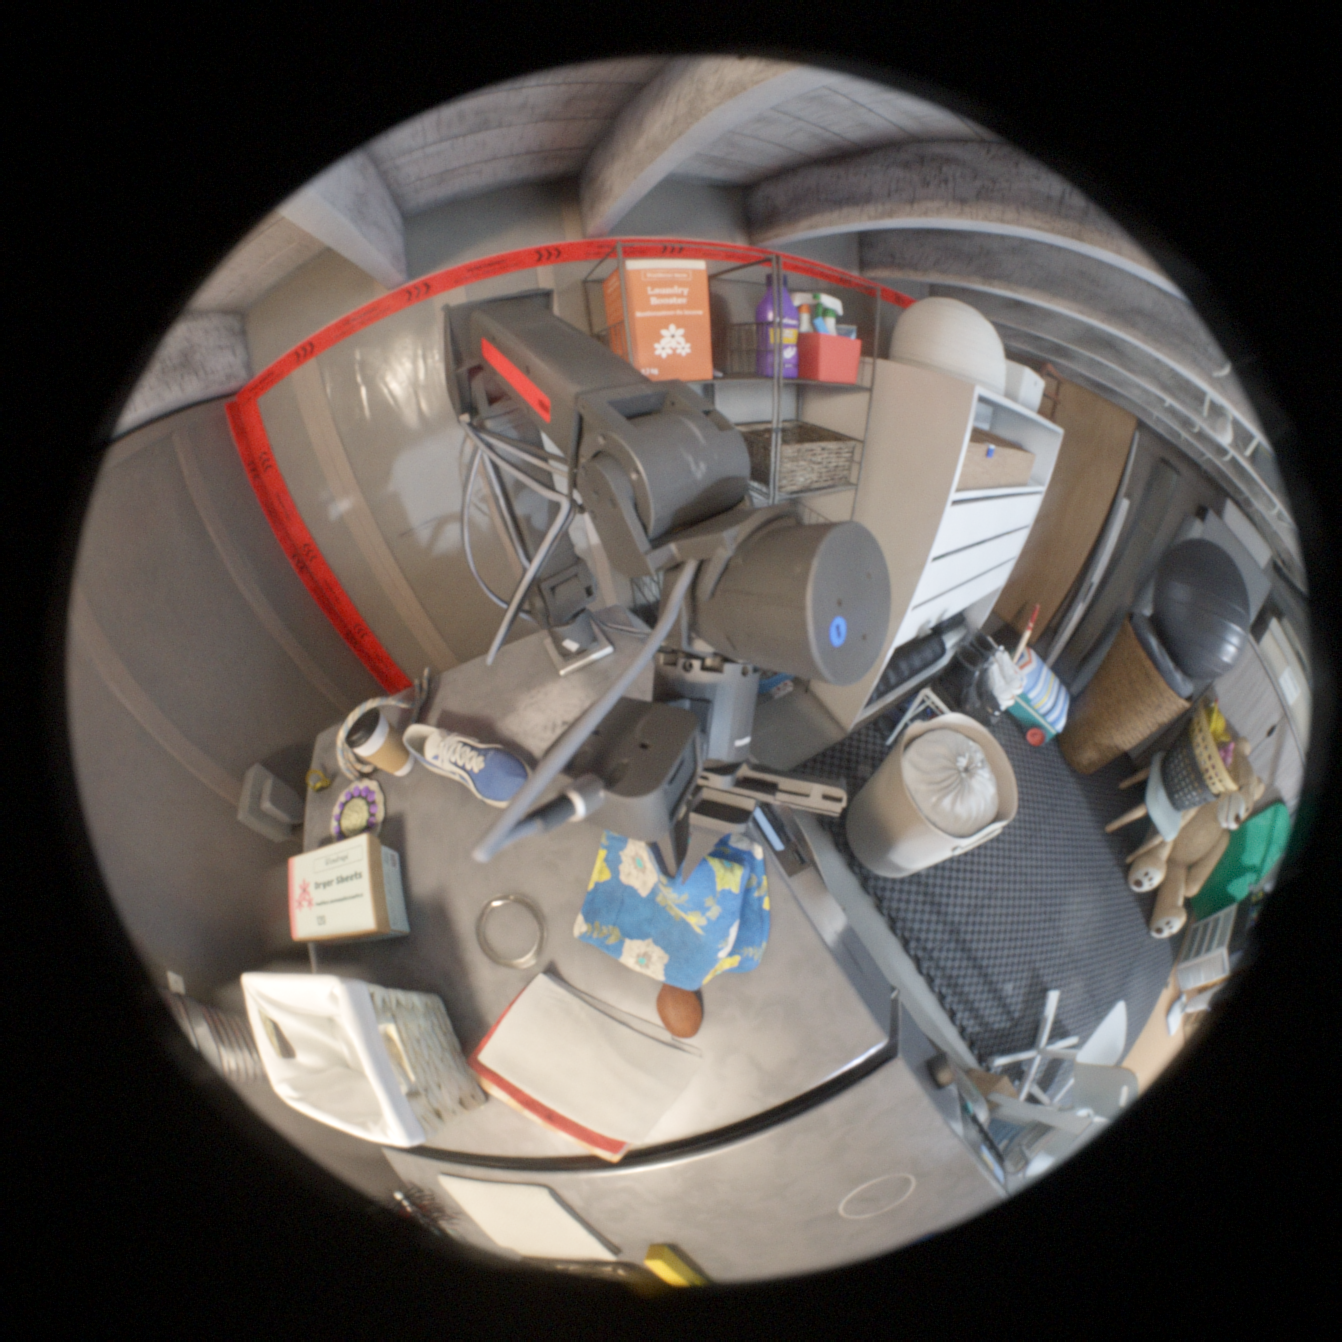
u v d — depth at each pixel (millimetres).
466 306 134
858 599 121
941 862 1033
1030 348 631
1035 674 1221
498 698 463
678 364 522
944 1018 632
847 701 1402
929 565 835
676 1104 151
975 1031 532
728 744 178
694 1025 204
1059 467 1081
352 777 316
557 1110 125
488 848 67
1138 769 978
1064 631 1489
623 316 439
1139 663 676
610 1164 93
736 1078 169
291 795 328
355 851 251
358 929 194
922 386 556
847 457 826
